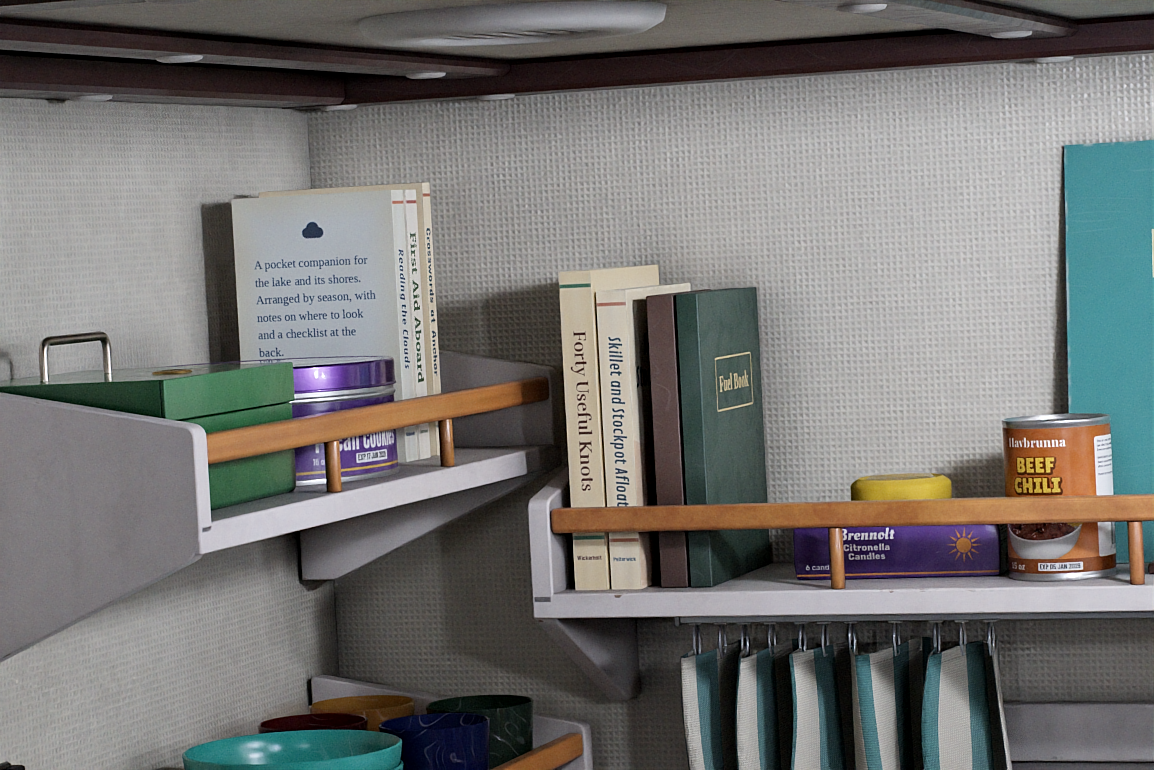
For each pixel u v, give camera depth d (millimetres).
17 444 1989
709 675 2455
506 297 2602
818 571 2403
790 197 2521
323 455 2227
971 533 2372
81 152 2291
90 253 2299
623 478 2408
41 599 1991
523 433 2528
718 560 2411
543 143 2583
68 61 2151
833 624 2531
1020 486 2327
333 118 2640
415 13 1928
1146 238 2419
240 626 2502
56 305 2251
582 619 2464
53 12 1789
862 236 2504
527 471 2465
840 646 2468
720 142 2536
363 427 2185
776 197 2524
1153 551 2400
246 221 2435
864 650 2525
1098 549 2321
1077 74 2443
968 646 2419
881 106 2493
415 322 2427
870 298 2505
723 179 2537
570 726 2536
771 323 2532
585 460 2415
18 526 1993
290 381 2170
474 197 2605
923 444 2499
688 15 2104
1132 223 2423
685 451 2394
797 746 2413
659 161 2553
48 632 1991
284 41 2149
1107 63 2435
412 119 2618
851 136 2502
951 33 2411
